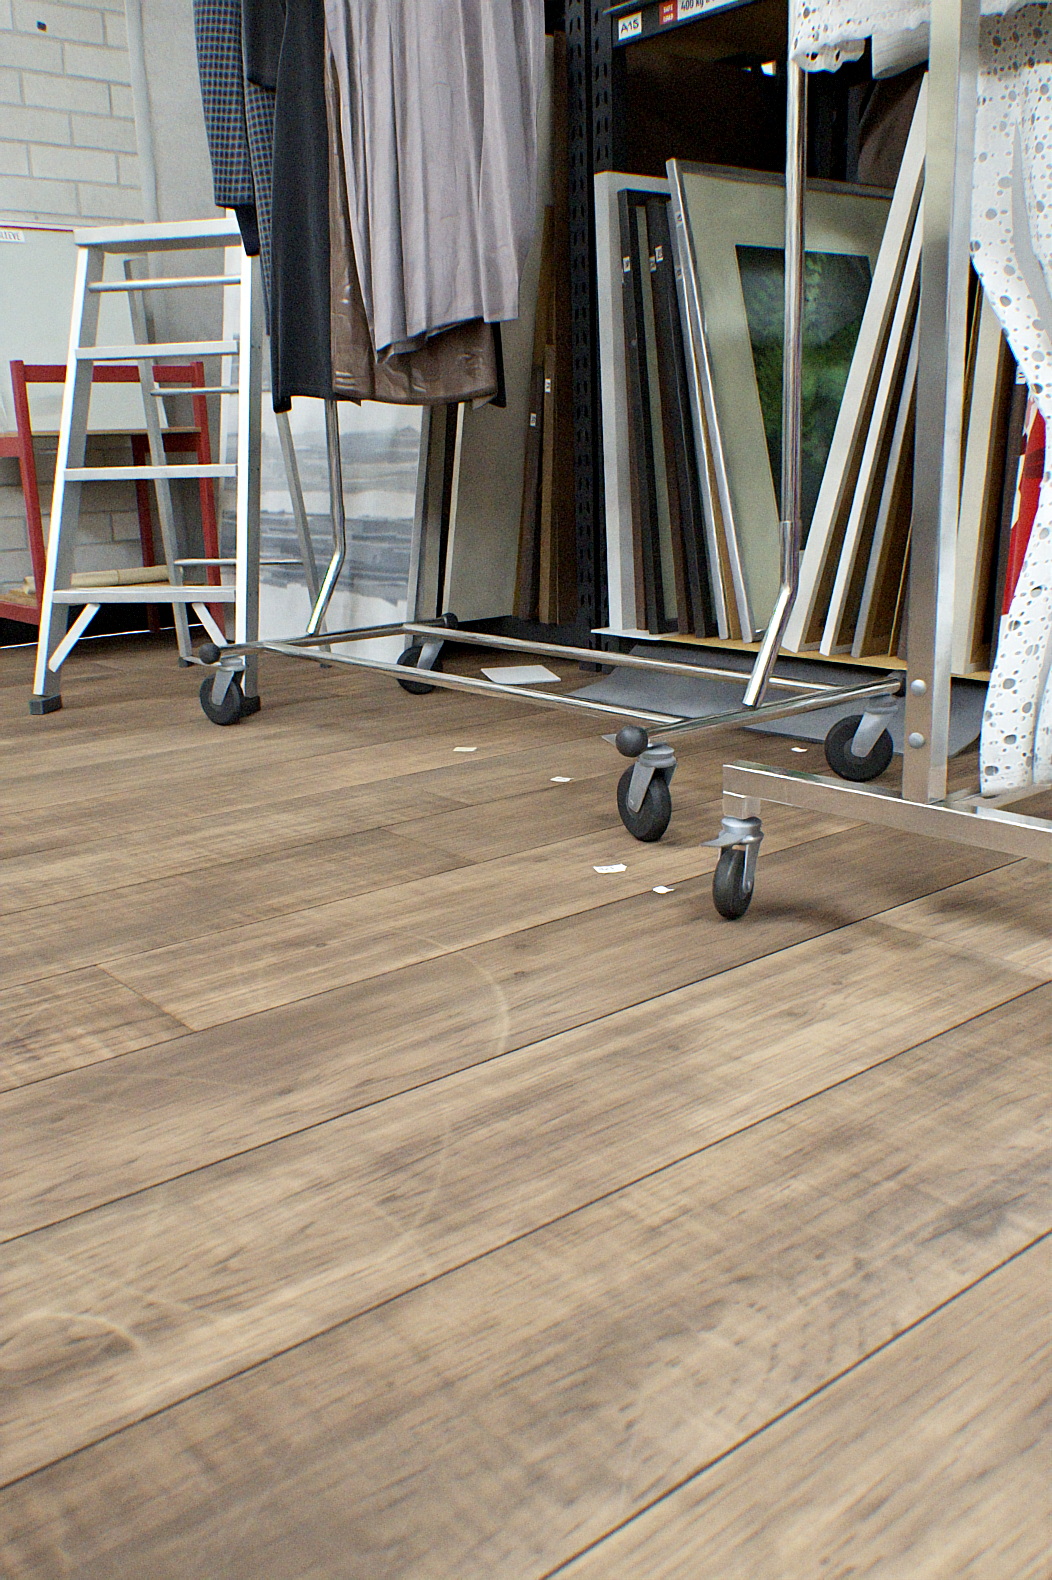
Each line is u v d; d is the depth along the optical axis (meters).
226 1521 0.689
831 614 2.514
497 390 2.422
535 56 2.230
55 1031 1.276
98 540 3.924
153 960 1.445
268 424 3.603
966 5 1.153
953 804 1.314
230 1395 0.780
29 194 3.650
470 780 2.164
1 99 3.568
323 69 2.374
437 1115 1.095
